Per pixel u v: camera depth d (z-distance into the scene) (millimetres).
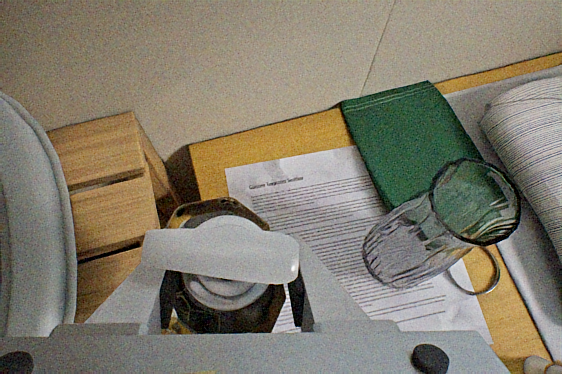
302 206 512
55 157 248
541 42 584
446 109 561
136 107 447
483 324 468
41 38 329
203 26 369
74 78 380
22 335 203
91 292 372
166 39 370
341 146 545
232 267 111
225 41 394
